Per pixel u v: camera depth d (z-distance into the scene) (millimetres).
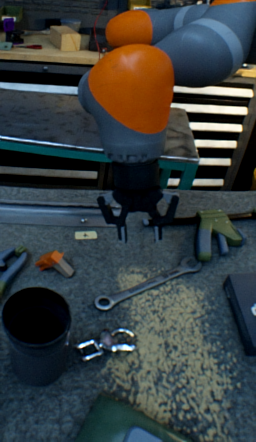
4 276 616
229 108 1791
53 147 1111
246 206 920
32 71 1663
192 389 454
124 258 720
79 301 603
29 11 2047
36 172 1881
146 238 784
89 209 862
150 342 530
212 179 1989
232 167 1966
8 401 419
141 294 630
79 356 496
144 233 800
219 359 502
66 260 700
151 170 583
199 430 405
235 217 851
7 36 1752
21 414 406
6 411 407
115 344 510
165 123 576
